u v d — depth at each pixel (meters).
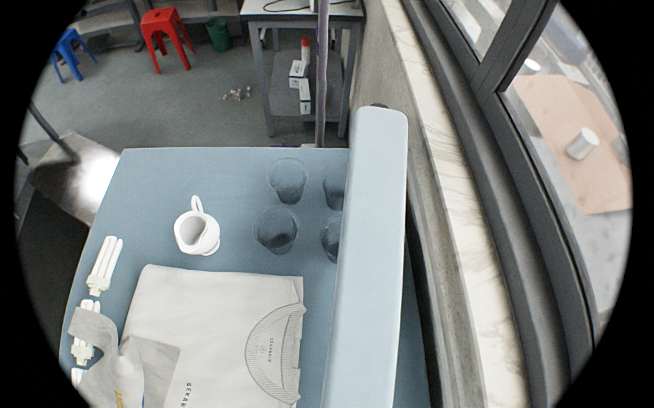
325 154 0.737
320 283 0.564
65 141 1.416
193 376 0.448
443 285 0.507
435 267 0.537
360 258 0.372
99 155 1.368
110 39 2.611
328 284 0.563
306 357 0.494
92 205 1.215
